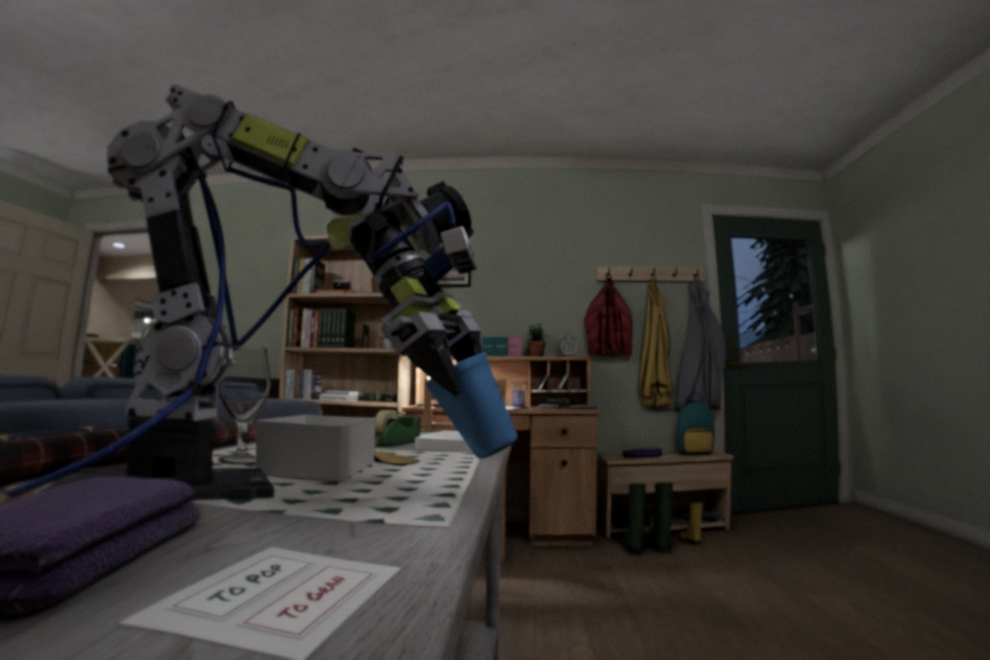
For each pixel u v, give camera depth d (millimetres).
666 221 3159
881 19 1692
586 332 2975
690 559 2070
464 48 2101
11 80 2073
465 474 641
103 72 2026
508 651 1306
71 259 3138
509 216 3201
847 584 1593
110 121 2449
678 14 1809
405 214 543
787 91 2264
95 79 2073
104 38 1811
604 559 2155
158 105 2340
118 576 220
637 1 1757
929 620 1317
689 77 2250
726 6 1728
